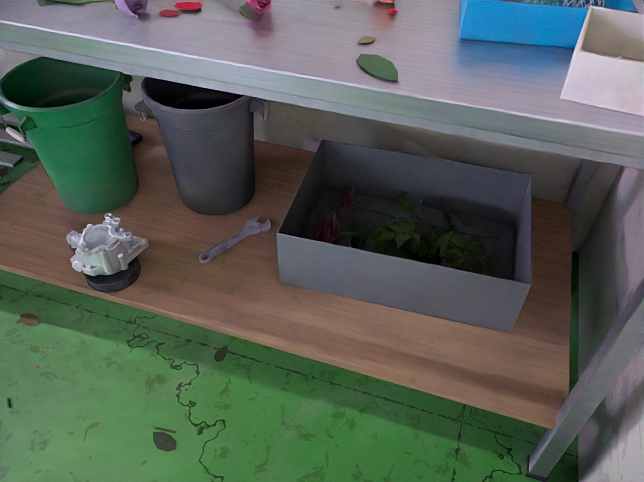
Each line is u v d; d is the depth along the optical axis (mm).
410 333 1180
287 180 1542
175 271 1296
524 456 1199
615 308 1191
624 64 565
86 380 1315
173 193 1495
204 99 1425
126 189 1438
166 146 1325
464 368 1121
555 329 1193
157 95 1324
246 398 1287
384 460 1188
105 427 1233
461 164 1346
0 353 1366
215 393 1295
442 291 1148
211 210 1419
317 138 1657
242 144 1319
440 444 1215
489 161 1525
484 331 1186
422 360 1133
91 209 1416
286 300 1239
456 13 773
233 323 1192
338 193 1499
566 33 689
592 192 1490
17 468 1167
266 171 1569
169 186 1516
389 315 1213
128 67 775
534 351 1152
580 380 951
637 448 915
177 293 1249
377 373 1113
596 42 680
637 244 1151
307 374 1334
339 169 1456
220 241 1368
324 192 1501
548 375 1112
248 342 1397
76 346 1382
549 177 1500
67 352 1370
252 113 1322
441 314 1199
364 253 1132
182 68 693
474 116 612
